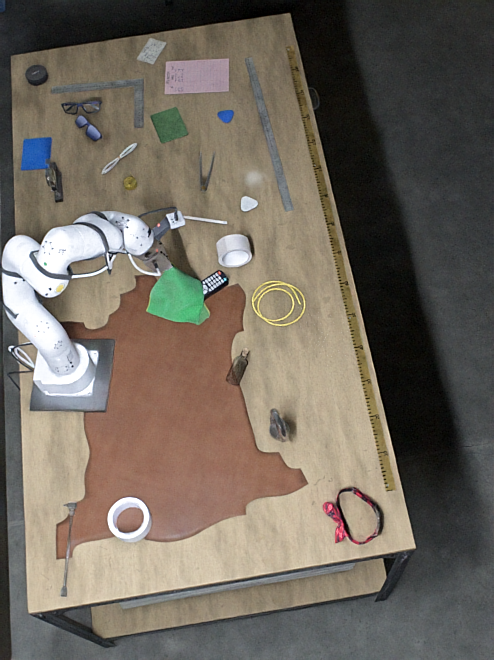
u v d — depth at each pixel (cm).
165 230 202.9
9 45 396.0
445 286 329.1
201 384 222.4
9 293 197.6
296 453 213.2
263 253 239.3
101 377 222.9
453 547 285.3
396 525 204.1
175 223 201.6
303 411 218.1
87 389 221.0
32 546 206.0
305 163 252.4
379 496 207.4
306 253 238.7
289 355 225.2
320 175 250.0
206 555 203.1
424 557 284.4
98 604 203.4
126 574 202.0
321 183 248.7
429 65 378.6
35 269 182.9
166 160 255.2
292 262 237.6
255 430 216.4
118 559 203.7
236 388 221.5
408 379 312.9
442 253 335.7
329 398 219.3
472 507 291.0
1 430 72.8
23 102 268.0
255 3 400.3
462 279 330.1
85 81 270.6
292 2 399.5
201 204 247.6
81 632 237.5
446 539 286.6
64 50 277.0
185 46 275.2
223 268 237.8
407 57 381.2
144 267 239.2
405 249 337.2
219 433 216.3
